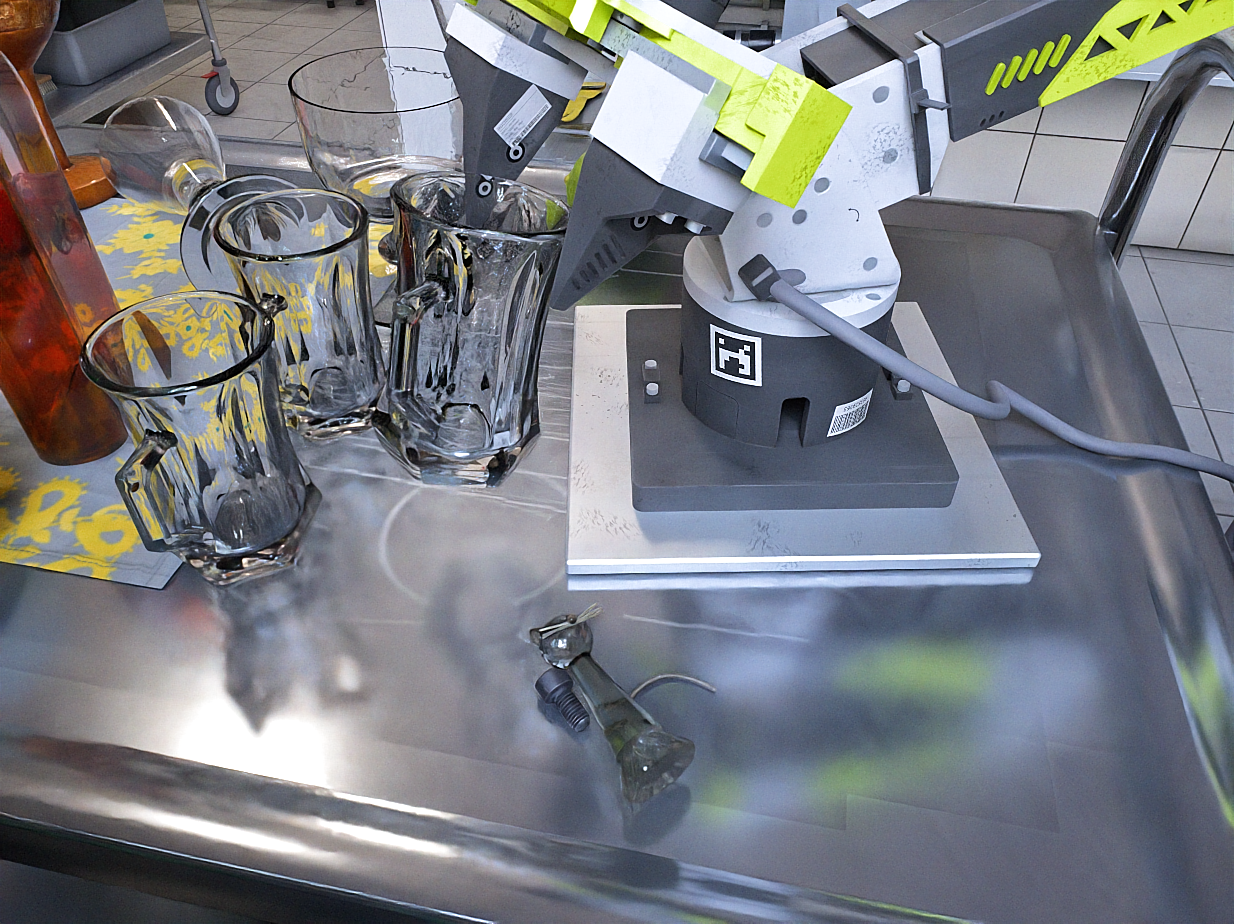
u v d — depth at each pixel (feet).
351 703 1.104
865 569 1.255
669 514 1.303
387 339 1.695
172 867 0.949
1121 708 1.096
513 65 1.074
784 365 1.240
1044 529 1.322
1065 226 1.976
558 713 1.093
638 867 0.950
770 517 1.298
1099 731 1.073
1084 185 7.106
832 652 1.159
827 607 1.214
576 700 1.082
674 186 0.888
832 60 1.132
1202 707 1.093
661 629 1.187
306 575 1.259
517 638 1.177
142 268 1.886
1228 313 6.546
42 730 1.077
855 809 1.001
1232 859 0.958
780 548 1.253
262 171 2.254
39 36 1.907
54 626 1.193
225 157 2.304
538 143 1.160
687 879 0.940
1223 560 1.241
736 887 0.935
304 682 1.127
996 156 7.121
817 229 1.150
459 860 0.933
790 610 1.210
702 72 0.848
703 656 1.155
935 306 1.778
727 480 1.285
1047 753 1.052
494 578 1.254
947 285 1.837
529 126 1.135
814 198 1.120
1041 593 1.231
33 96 1.999
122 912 1.756
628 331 1.571
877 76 1.051
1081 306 1.762
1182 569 1.239
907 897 0.930
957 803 1.006
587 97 6.917
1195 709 1.093
